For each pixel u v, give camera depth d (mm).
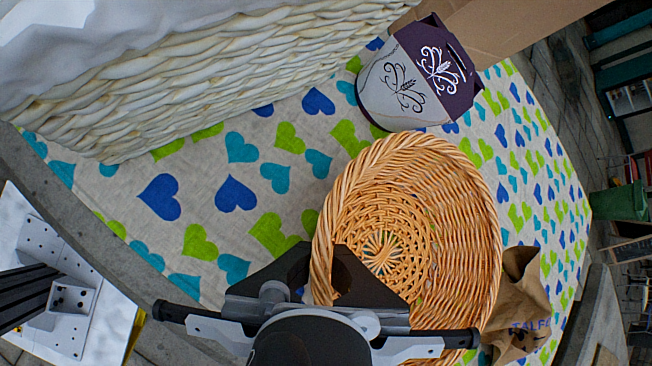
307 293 283
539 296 302
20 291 283
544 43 2371
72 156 220
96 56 77
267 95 252
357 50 241
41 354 405
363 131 330
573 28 3150
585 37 3217
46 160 210
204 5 82
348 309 129
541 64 2213
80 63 76
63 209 213
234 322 142
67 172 217
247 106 255
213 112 220
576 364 534
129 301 494
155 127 187
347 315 128
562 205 506
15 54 50
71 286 411
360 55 344
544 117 519
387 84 278
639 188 1747
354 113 329
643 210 1795
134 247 233
